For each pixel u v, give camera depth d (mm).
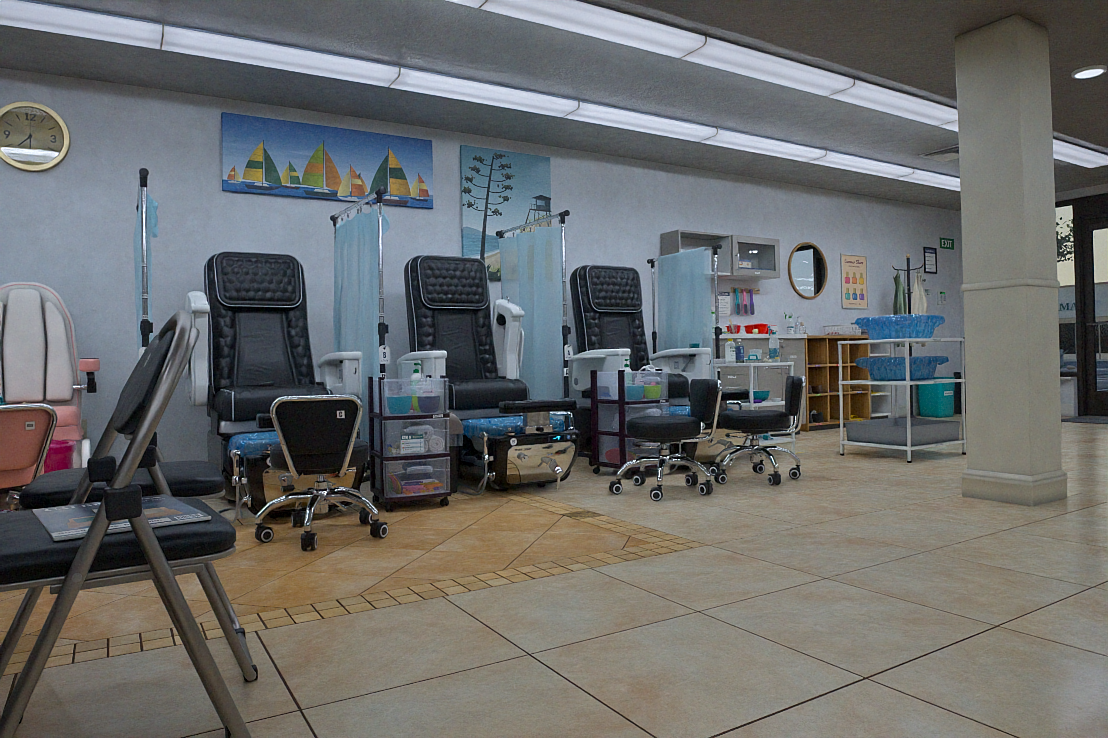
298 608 2133
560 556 2661
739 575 2374
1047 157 3437
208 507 1247
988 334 3468
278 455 2882
